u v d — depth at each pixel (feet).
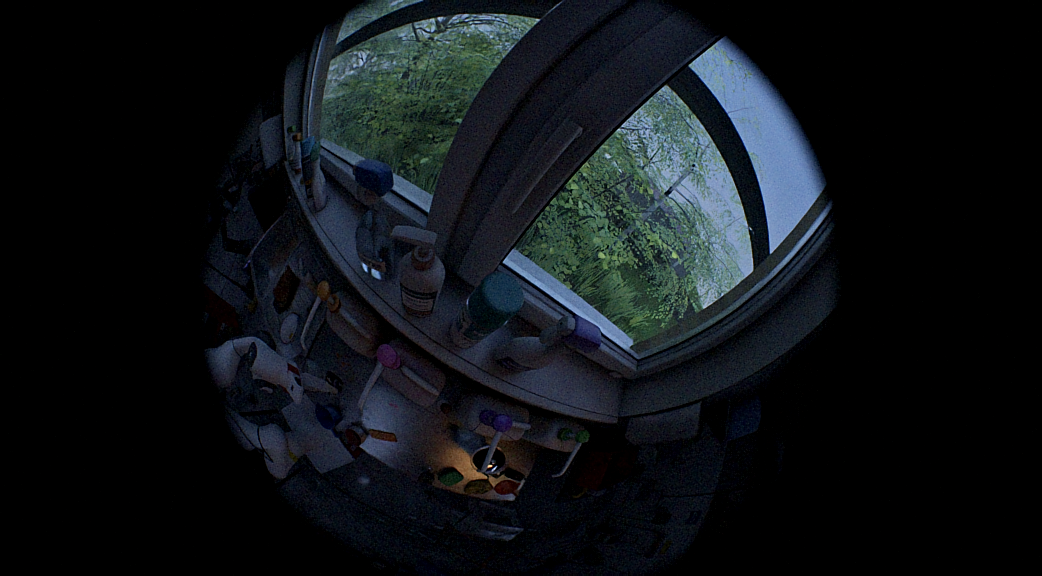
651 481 2.942
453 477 1.202
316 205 0.766
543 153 0.454
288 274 0.929
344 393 1.150
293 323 0.851
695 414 0.706
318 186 0.643
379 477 1.361
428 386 1.141
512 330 1.508
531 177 0.530
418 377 1.139
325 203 0.900
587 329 0.779
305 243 1.379
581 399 1.478
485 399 1.433
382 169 0.507
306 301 1.220
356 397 1.248
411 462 1.138
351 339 1.024
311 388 0.517
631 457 2.004
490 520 1.693
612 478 1.739
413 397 1.131
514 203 0.632
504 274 0.808
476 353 1.275
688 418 0.755
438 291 0.956
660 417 1.101
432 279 0.829
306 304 1.207
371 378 0.774
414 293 0.879
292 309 0.940
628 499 2.636
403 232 0.623
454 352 1.199
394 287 1.166
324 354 1.185
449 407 1.594
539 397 1.320
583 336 0.750
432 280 0.833
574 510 2.601
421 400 1.161
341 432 0.706
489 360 1.296
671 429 0.849
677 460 2.791
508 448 1.919
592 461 1.984
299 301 1.103
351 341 1.021
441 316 1.273
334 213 0.992
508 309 0.738
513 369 1.245
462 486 1.205
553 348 0.948
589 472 1.784
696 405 0.771
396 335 1.907
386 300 1.092
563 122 0.363
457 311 1.355
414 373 1.145
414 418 1.595
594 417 1.430
